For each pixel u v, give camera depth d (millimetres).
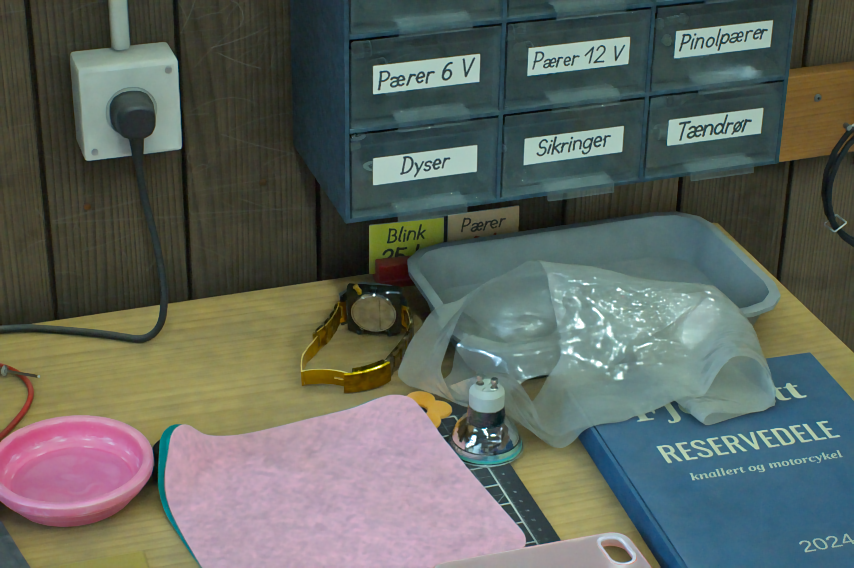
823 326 1666
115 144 1573
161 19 1584
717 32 1571
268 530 1375
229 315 1668
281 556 1348
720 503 1381
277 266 1732
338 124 1518
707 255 1730
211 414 1525
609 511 1415
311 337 1636
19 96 1575
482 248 1704
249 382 1569
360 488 1424
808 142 1838
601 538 1363
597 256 1743
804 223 1911
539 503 1422
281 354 1610
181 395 1550
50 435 1458
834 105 1827
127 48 1566
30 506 1361
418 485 1429
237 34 1613
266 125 1662
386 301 1611
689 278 1733
